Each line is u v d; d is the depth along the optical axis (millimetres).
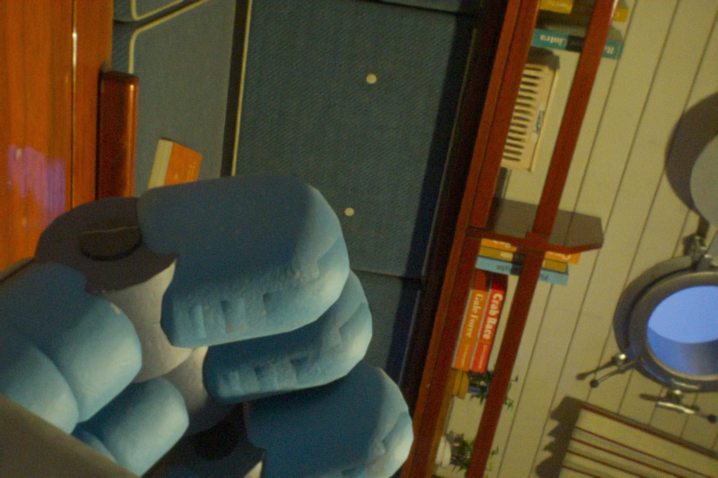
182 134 1622
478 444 2030
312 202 79
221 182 79
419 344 2085
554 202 1759
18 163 472
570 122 1688
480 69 1794
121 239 74
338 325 89
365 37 1793
